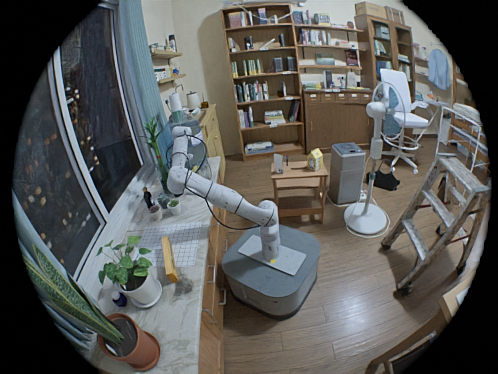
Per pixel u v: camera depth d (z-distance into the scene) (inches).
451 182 38.47
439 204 35.20
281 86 99.83
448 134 104.35
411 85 88.54
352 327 36.71
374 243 56.04
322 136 103.21
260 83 100.76
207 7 76.14
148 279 25.14
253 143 113.49
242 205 36.02
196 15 78.18
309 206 75.52
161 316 24.75
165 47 61.28
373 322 36.03
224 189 35.90
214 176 56.92
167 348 20.36
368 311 38.94
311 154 58.16
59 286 10.16
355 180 68.36
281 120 103.27
